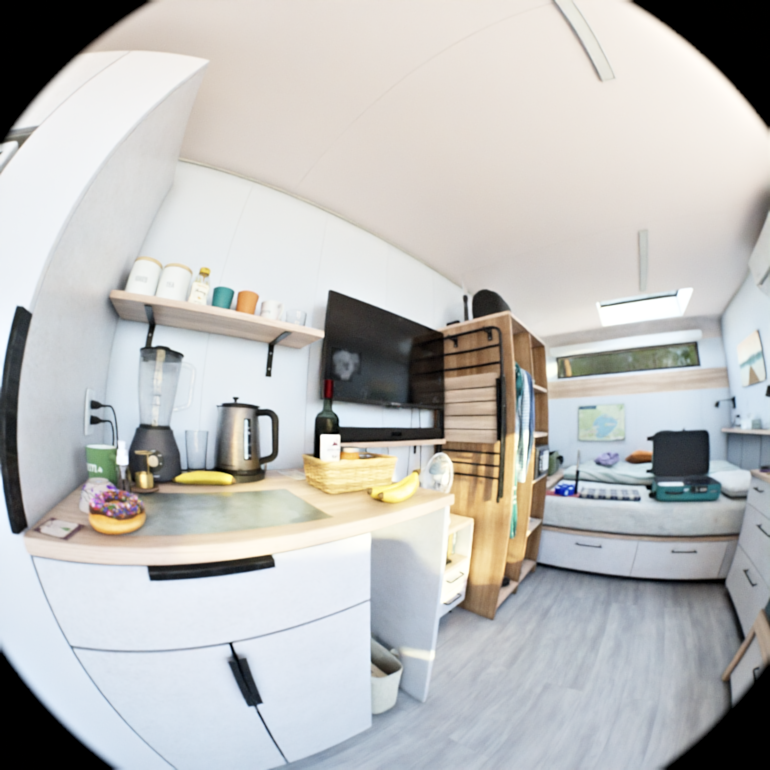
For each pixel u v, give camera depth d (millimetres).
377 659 717
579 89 326
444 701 584
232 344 852
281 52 298
